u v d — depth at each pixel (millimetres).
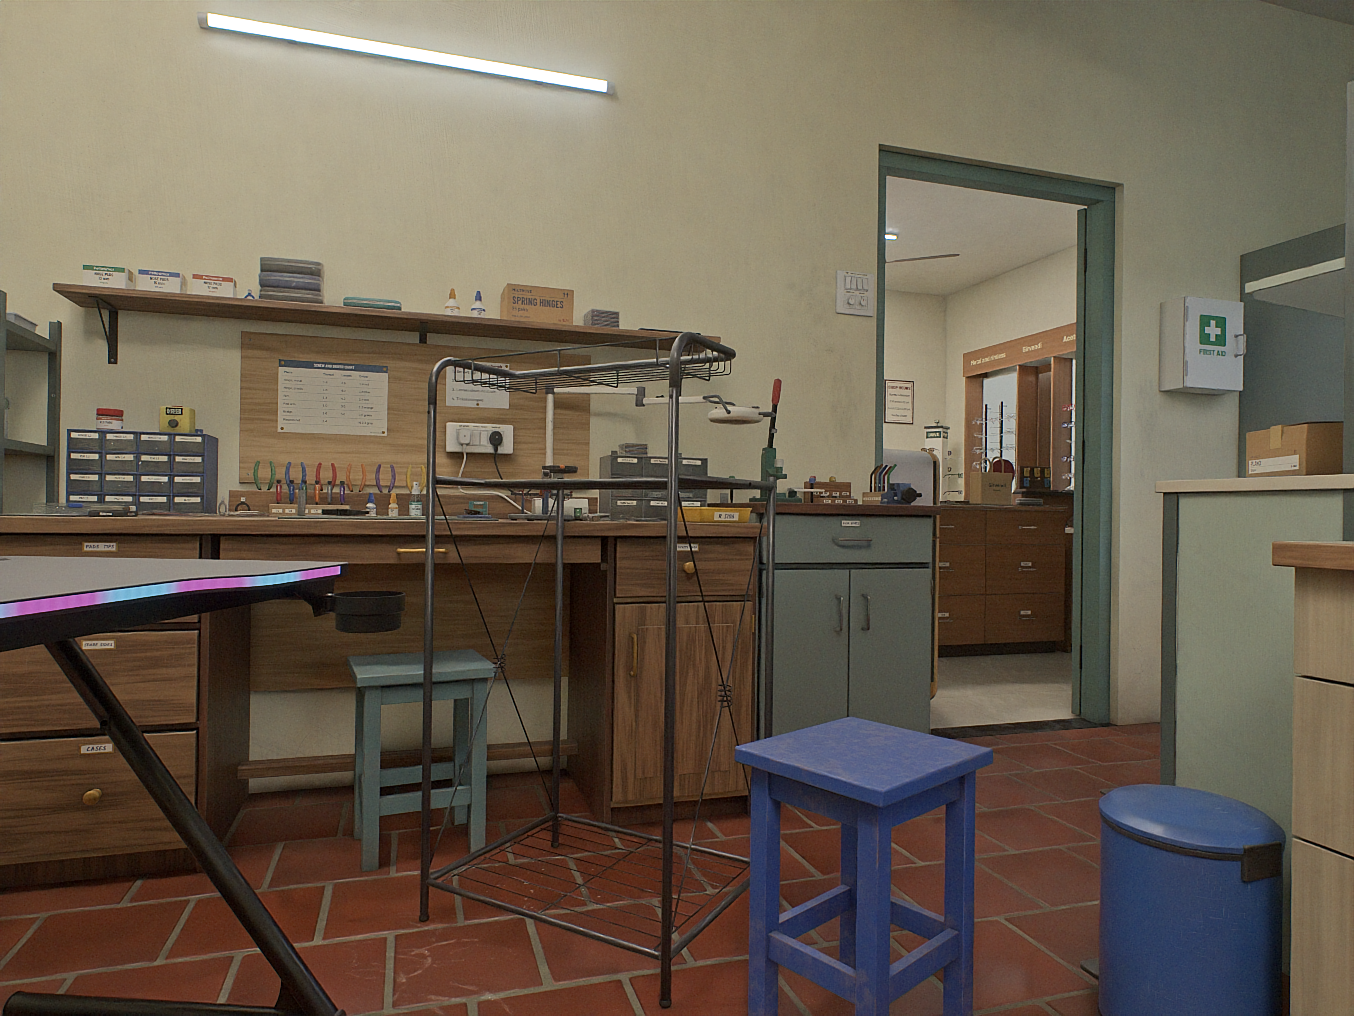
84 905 1715
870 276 2988
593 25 2698
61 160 2262
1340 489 1293
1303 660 1124
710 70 2818
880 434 3055
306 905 1729
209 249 2368
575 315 2680
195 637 1853
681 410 2786
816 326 2934
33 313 2242
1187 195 3438
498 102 2608
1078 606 3465
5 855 1748
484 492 2461
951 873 1348
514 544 2062
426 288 2543
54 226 2257
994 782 2592
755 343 2865
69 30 2267
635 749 2153
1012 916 1728
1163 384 3370
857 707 2495
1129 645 3346
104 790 1801
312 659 2419
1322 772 1098
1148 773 2705
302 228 2440
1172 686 1548
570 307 2506
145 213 2321
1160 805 1290
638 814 2207
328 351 2448
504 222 2613
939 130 3085
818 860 1990
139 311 2311
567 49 2673
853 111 2979
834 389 2955
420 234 2538
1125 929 1283
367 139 2494
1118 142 3332
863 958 1183
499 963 1518
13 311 2229
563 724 2667
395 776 2124
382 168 2506
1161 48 3398
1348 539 1262
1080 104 3276
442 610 2528
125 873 1856
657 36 2762
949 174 3144
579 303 2684
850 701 2488
